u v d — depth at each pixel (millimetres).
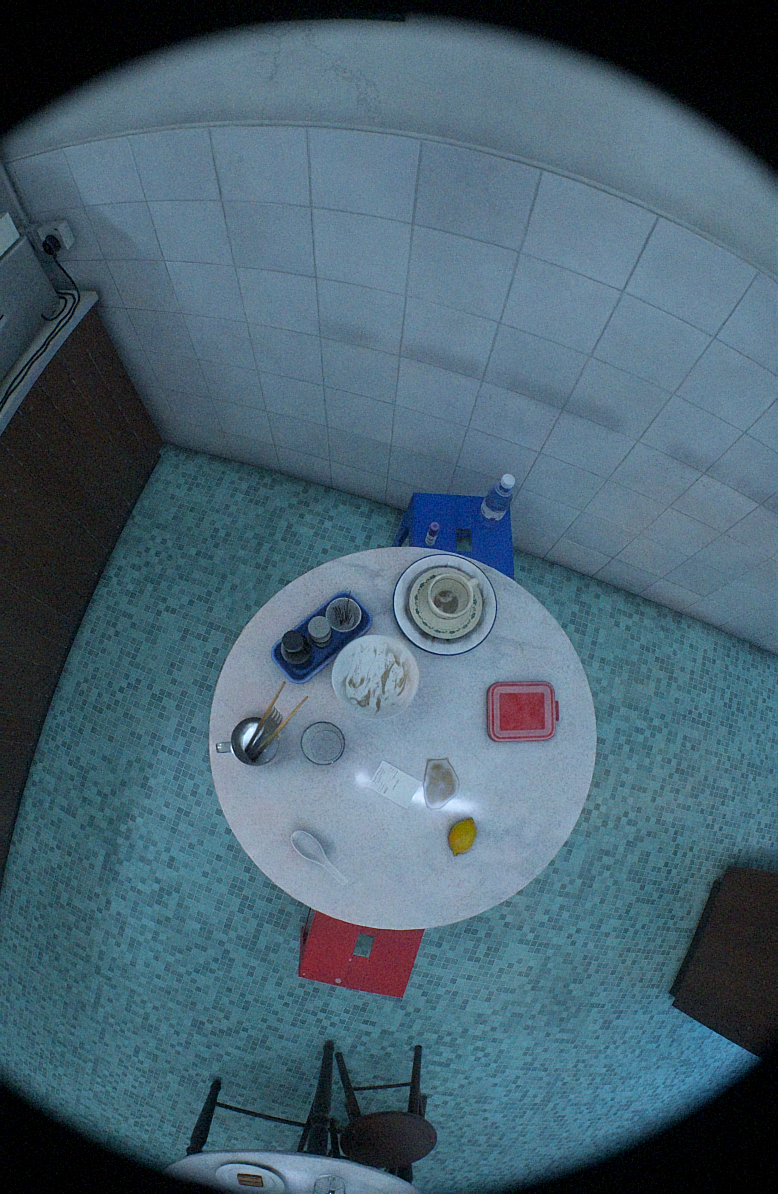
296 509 1953
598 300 827
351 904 921
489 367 1129
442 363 1172
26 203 842
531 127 532
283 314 1162
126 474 1760
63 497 1445
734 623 1759
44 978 1427
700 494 1216
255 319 1203
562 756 1003
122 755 1700
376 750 1004
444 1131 1291
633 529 1508
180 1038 1403
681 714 1770
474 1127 1294
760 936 1141
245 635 1058
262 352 1329
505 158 608
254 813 965
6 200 821
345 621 1058
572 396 1111
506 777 992
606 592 1892
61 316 1128
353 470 1799
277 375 1414
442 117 564
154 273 1095
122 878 1578
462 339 1074
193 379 1540
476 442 1422
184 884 1586
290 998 1480
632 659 1825
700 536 1382
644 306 788
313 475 1925
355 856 948
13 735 1486
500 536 1441
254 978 1498
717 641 1849
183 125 645
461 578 1014
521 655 1057
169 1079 1335
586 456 1292
